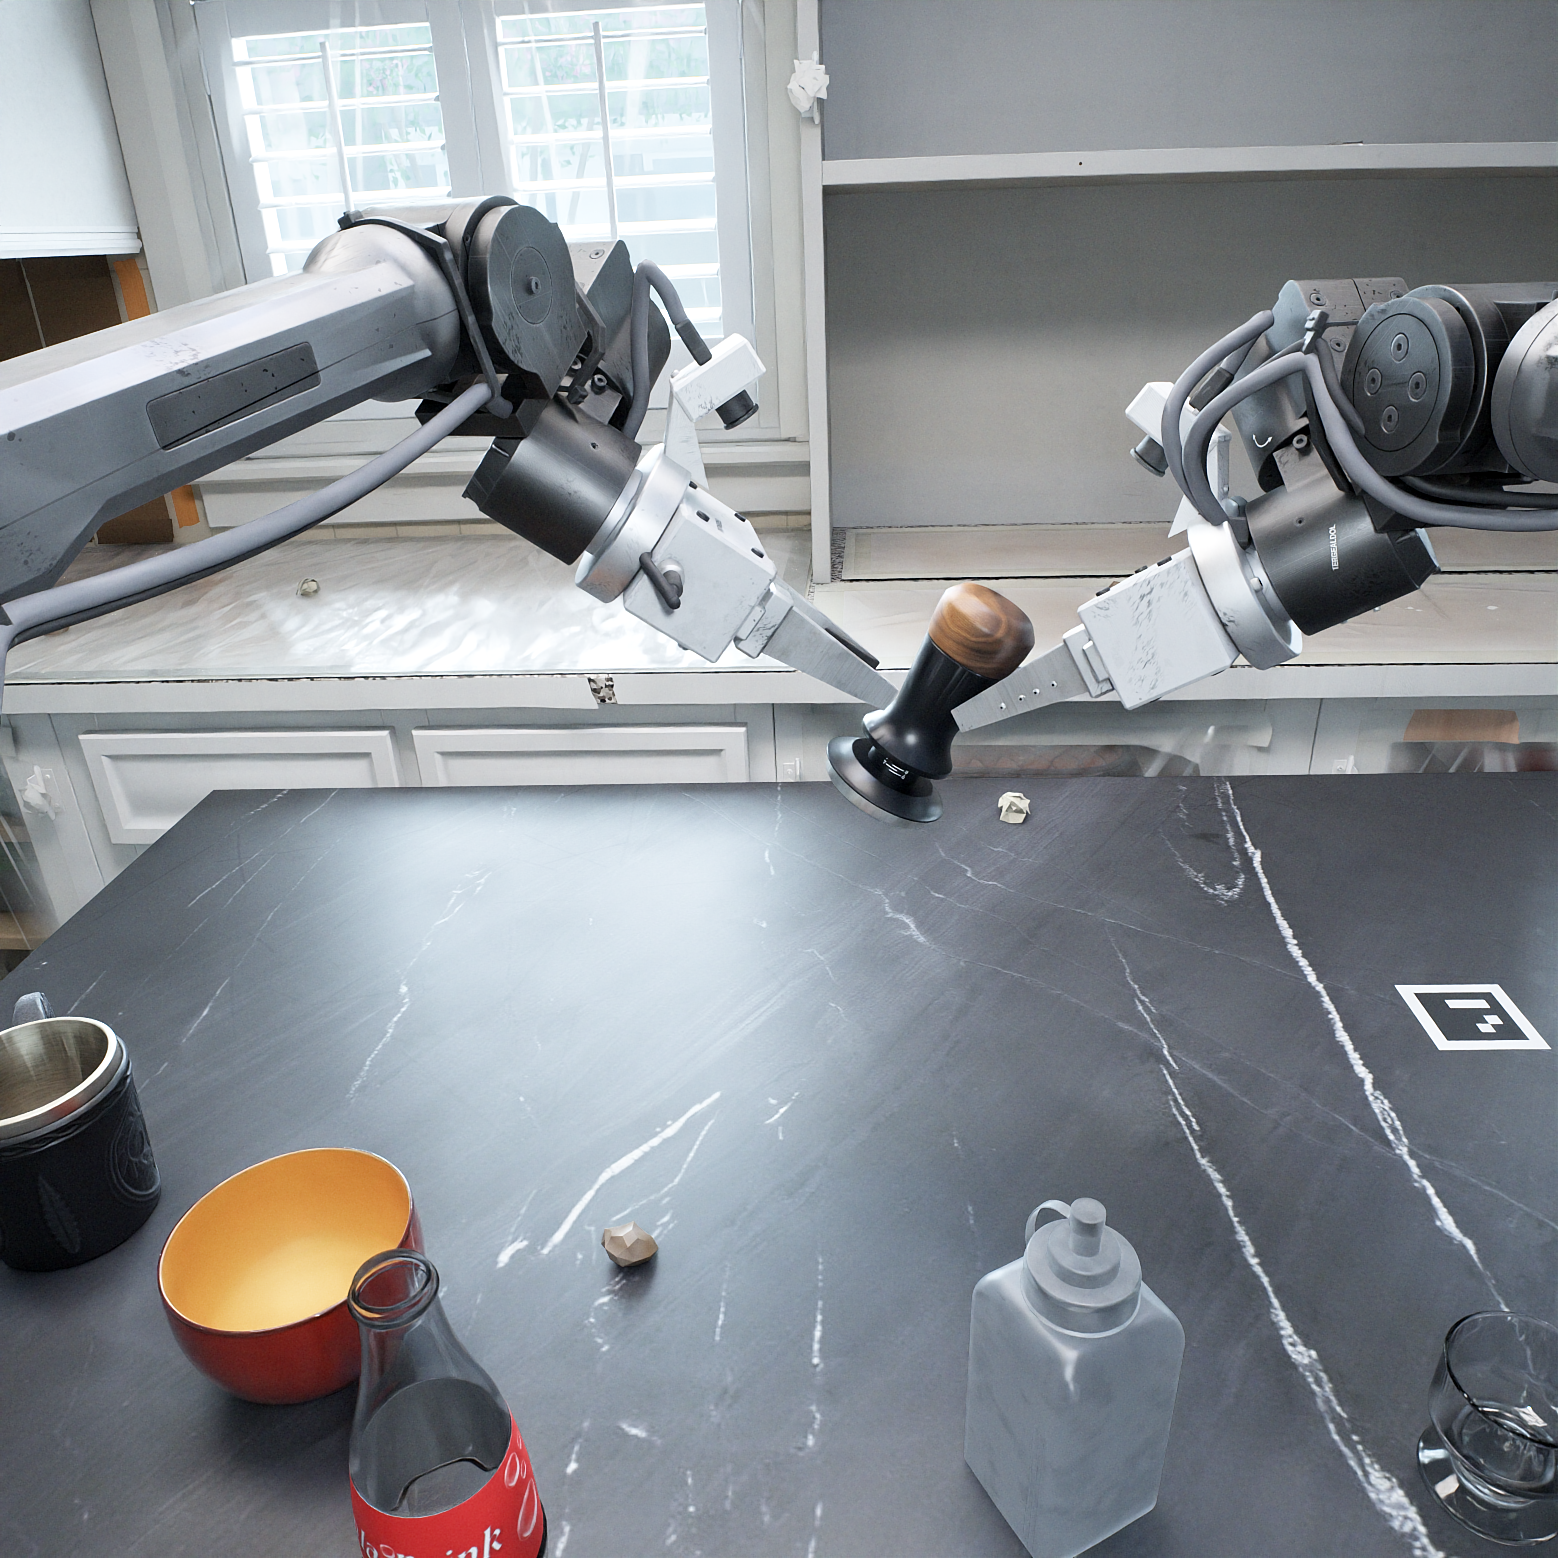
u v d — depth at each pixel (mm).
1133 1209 614
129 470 280
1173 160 1222
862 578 1450
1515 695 1116
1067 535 1619
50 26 1405
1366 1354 526
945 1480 482
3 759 1291
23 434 254
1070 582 1405
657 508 464
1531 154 1194
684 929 884
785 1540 461
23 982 847
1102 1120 677
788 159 1506
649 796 1098
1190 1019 759
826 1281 579
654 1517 472
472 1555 348
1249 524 445
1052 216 1530
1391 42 1416
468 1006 803
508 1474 356
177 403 290
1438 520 374
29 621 253
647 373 479
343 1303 484
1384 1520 456
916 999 792
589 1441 504
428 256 372
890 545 1602
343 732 1229
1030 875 937
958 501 1700
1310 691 1128
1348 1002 768
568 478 456
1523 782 1055
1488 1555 441
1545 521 354
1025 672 505
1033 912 887
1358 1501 464
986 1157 653
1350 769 1185
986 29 1442
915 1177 642
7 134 1338
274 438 328
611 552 466
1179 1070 714
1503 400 333
